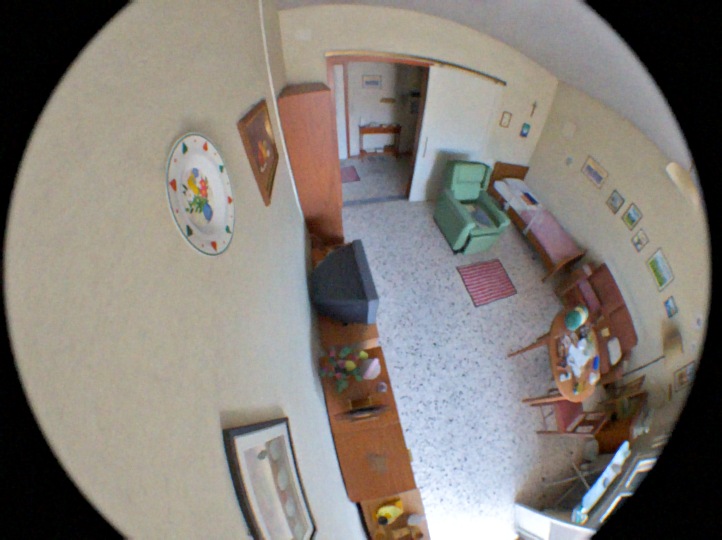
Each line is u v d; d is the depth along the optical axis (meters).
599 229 1.612
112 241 0.104
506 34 0.687
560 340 1.155
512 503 0.750
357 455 0.874
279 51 0.992
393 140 3.889
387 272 2.464
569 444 0.960
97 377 0.056
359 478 0.784
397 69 2.523
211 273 0.312
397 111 3.310
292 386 0.616
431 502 1.012
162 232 0.190
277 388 0.487
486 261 2.530
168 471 0.077
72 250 0.051
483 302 2.195
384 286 2.360
